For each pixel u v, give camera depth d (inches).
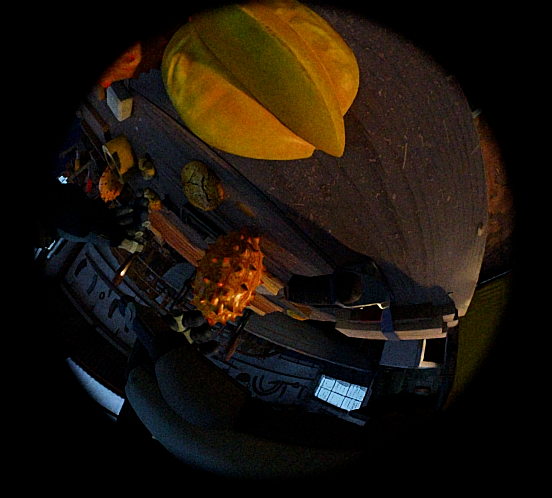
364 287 4.60
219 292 5.75
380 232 4.78
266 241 8.57
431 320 5.43
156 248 107.12
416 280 5.37
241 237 7.35
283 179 5.08
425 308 5.86
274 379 267.40
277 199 5.91
